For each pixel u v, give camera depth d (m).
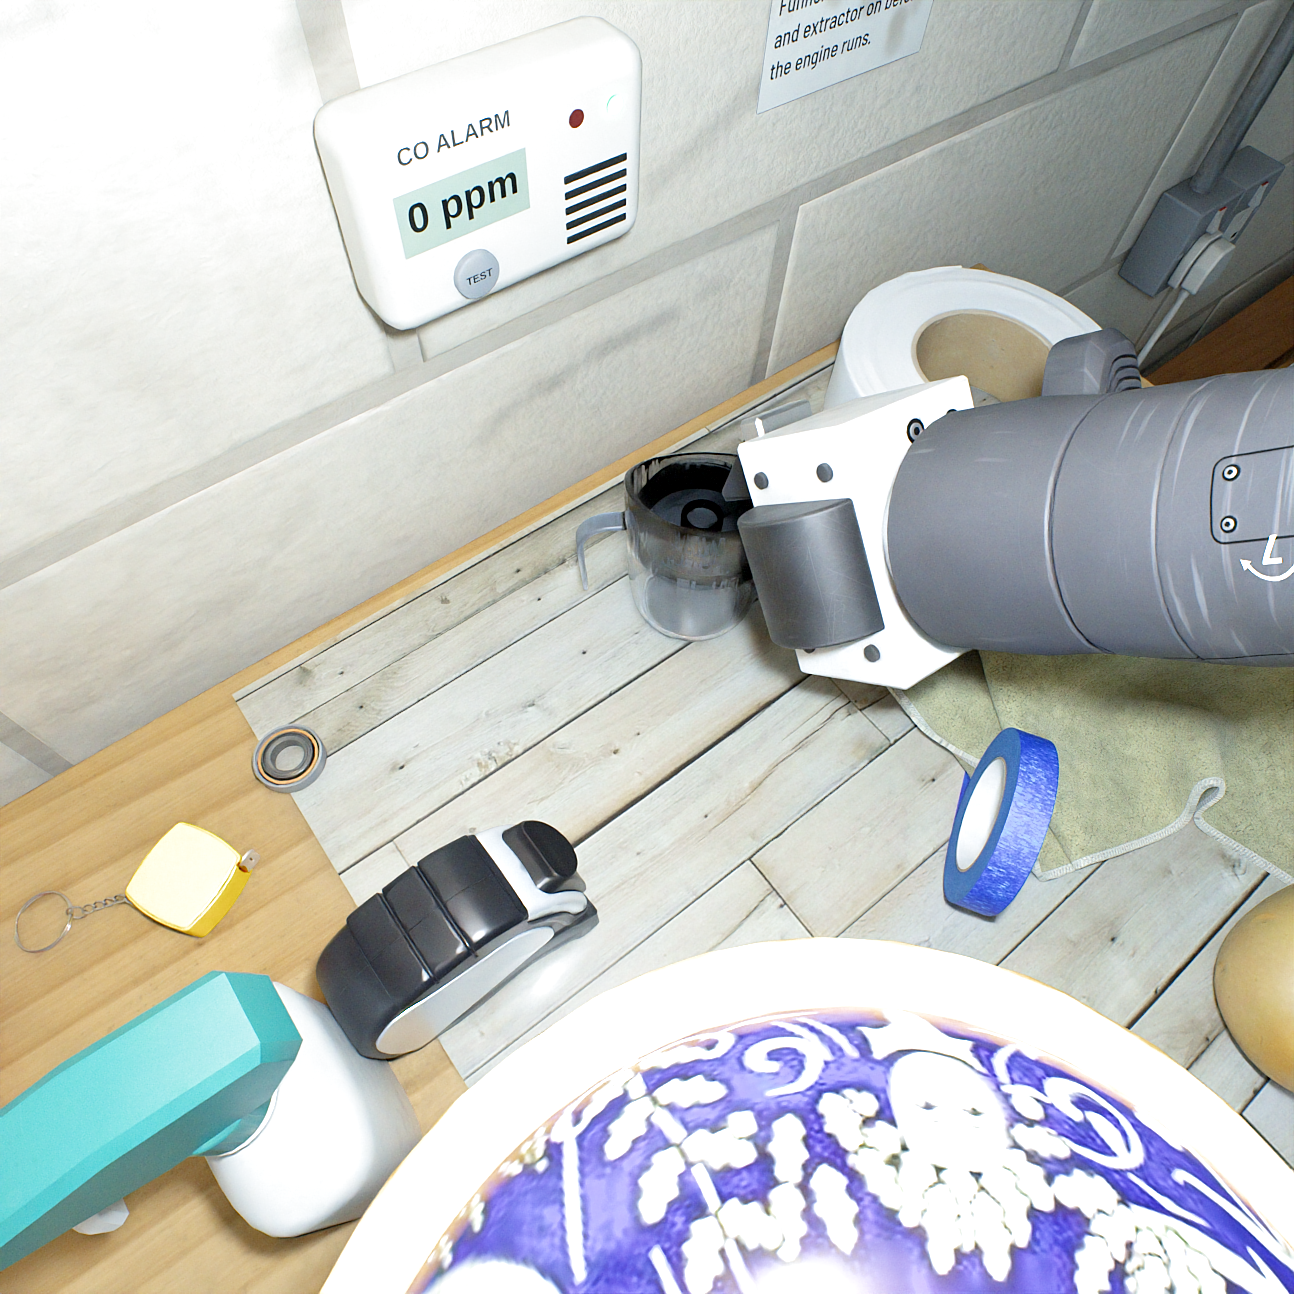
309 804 0.379
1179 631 0.196
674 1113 0.124
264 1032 0.186
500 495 0.471
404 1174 0.136
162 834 0.373
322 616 0.450
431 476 0.426
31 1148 0.168
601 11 0.304
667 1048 0.141
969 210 0.562
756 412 0.505
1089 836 0.370
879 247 0.528
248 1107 0.200
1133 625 0.205
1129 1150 0.121
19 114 0.222
